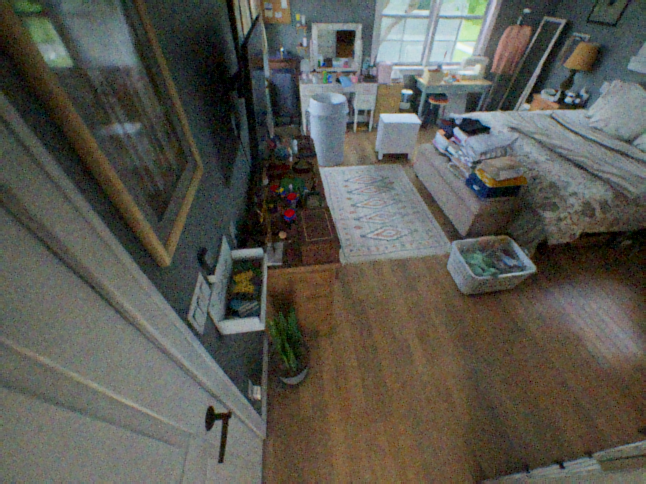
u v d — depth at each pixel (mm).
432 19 3981
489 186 2329
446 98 4341
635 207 2137
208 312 852
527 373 1816
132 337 484
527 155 2603
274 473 1423
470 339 1982
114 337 438
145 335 527
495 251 2287
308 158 2124
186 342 663
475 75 4301
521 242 2611
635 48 3158
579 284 2364
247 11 3466
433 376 1792
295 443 1518
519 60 4513
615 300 2250
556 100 3797
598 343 1976
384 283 2328
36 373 312
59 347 339
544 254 2616
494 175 2296
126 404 459
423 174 3274
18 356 294
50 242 338
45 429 312
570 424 1607
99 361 402
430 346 1938
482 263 2152
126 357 463
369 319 2081
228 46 1545
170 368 604
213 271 884
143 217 513
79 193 369
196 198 851
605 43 3458
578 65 3535
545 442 1542
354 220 2906
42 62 323
